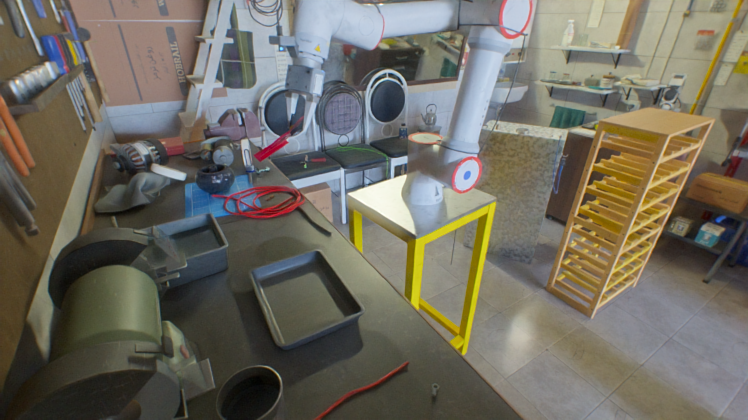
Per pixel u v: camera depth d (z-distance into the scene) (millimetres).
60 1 1425
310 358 612
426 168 1077
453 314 1855
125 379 372
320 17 674
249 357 614
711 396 1455
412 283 1093
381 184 1316
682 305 1921
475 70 914
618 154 2181
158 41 2038
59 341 430
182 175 1244
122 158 1256
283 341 639
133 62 2018
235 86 2292
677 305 1921
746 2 2121
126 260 595
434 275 2138
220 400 477
